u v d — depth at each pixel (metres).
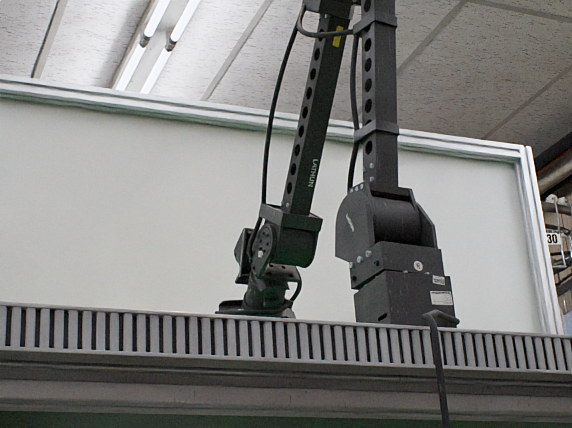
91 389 0.933
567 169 4.263
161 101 2.444
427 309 1.123
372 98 1.254
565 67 3.730
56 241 2.248
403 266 1.144
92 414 1.201
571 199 4.483
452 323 1.128
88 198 2.317
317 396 1.014
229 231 2.419
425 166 2.715
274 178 2.523
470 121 4.073
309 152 1.418
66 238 2.259
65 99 2.358
